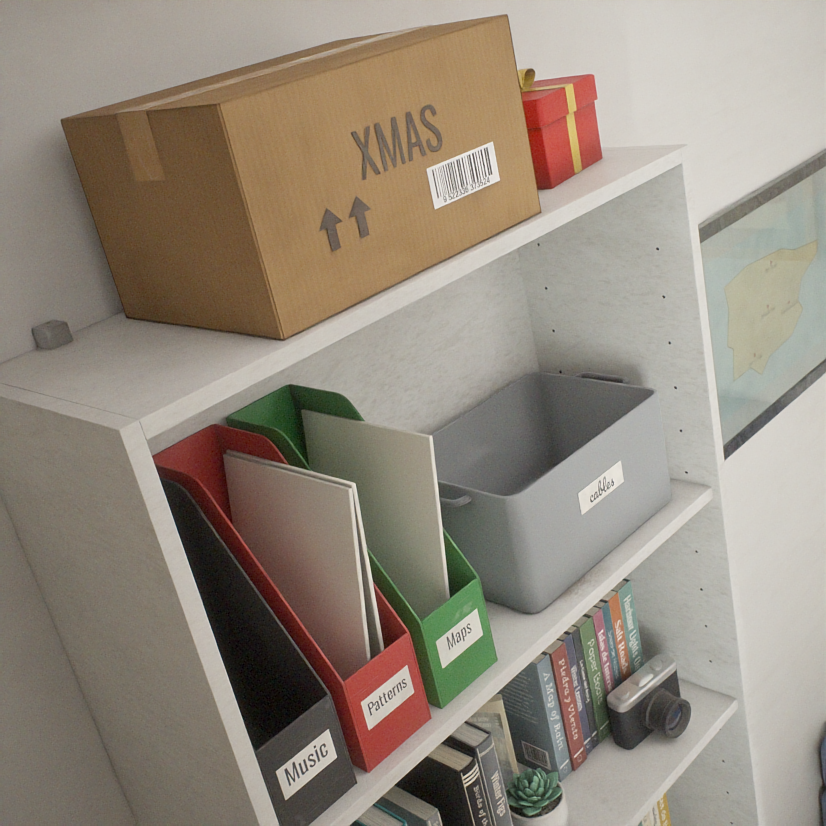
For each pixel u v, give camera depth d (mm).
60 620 1099
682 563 1572
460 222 1052
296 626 1065
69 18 1046
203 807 1043
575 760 1542
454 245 1051
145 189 965
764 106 1999
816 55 2113
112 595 966
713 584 1548
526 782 1404
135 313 1080
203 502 1088
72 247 1080
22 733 1115
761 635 2292
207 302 976
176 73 1135
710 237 1905
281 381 1265
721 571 1526
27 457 964
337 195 937
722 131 1908
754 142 1991
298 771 1025
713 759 1707
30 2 1017
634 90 1708
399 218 993
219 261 934
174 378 890
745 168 1981
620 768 1532
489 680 1190
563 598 1304
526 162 1109
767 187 2012
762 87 1985
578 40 1594
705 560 1538
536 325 1568
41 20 1027
